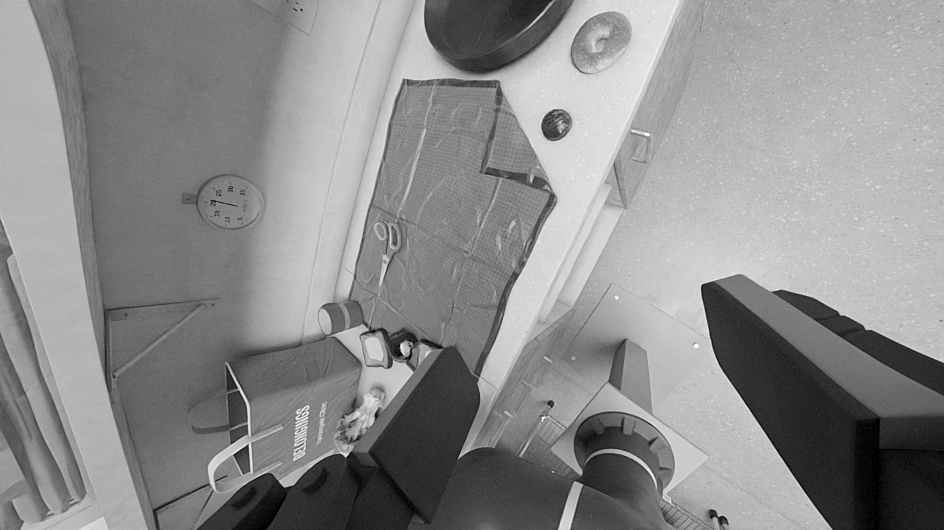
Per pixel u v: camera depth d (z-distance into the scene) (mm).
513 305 498
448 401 67
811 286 824
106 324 380
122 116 331
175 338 525
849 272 761
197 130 416
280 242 638
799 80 788
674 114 1022
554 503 284
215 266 541
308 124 565
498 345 520
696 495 1044
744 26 853
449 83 536
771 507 893
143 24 307
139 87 332
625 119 378
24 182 167
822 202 790
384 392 723
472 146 521
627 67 368
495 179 498
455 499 305
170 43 335
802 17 761
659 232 1091
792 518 855
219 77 405
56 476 269
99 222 358
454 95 535
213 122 430
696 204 1011
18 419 230
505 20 432
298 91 517
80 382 236
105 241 373
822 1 733
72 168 228
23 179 167
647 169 990
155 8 308
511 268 493
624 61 370
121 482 303
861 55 700
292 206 623
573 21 402
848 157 739
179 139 401
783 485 873
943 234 646
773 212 874
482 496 305
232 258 563
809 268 825
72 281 206
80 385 237
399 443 50
